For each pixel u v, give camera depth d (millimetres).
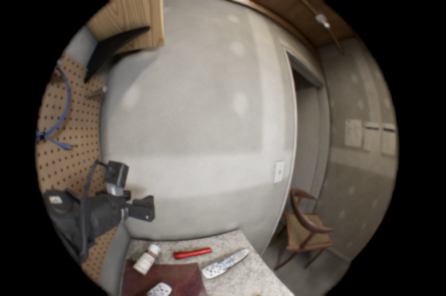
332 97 676
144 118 299
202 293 123
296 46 490
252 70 392
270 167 486
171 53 284
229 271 226
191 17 258
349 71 316
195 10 247
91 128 176
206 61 330
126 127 281
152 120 309
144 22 105
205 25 291
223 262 255
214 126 376
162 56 276
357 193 376
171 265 228
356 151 461
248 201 474
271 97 439
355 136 468
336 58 397
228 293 126
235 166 423
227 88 370
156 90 297
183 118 340
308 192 973
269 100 437
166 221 363
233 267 244
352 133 504
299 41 508
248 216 493
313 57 599
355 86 323
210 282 176
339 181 648
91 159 178
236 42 349
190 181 375
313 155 951
